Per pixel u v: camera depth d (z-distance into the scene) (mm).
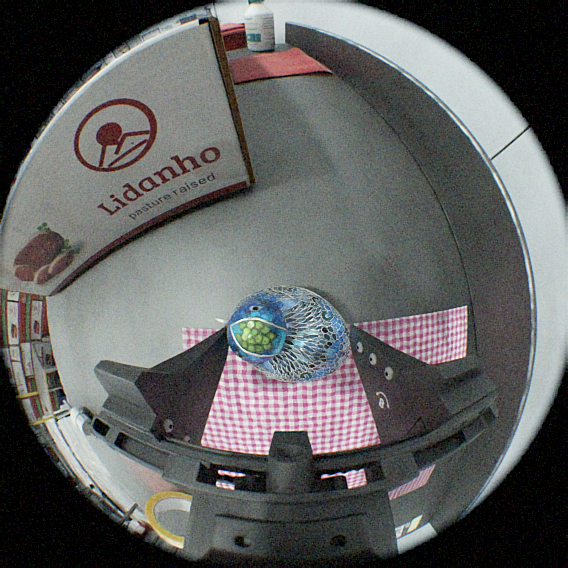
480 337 152
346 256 173
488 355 135
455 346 162
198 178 132
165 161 99
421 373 54
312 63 202
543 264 56
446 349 162
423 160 173
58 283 145
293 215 177
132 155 78
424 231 176
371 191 180
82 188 71
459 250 172
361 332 108
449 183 150
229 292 169
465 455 127
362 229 176
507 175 73
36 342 545
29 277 81
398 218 177
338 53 157
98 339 163
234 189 165
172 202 147
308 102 198
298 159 184
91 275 172
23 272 66
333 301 169
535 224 57
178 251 174
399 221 177
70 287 170
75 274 159
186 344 164
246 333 90
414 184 183
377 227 176
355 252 173
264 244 174
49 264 102
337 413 157
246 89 204
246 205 178
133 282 171
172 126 74
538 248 60
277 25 206
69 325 164
